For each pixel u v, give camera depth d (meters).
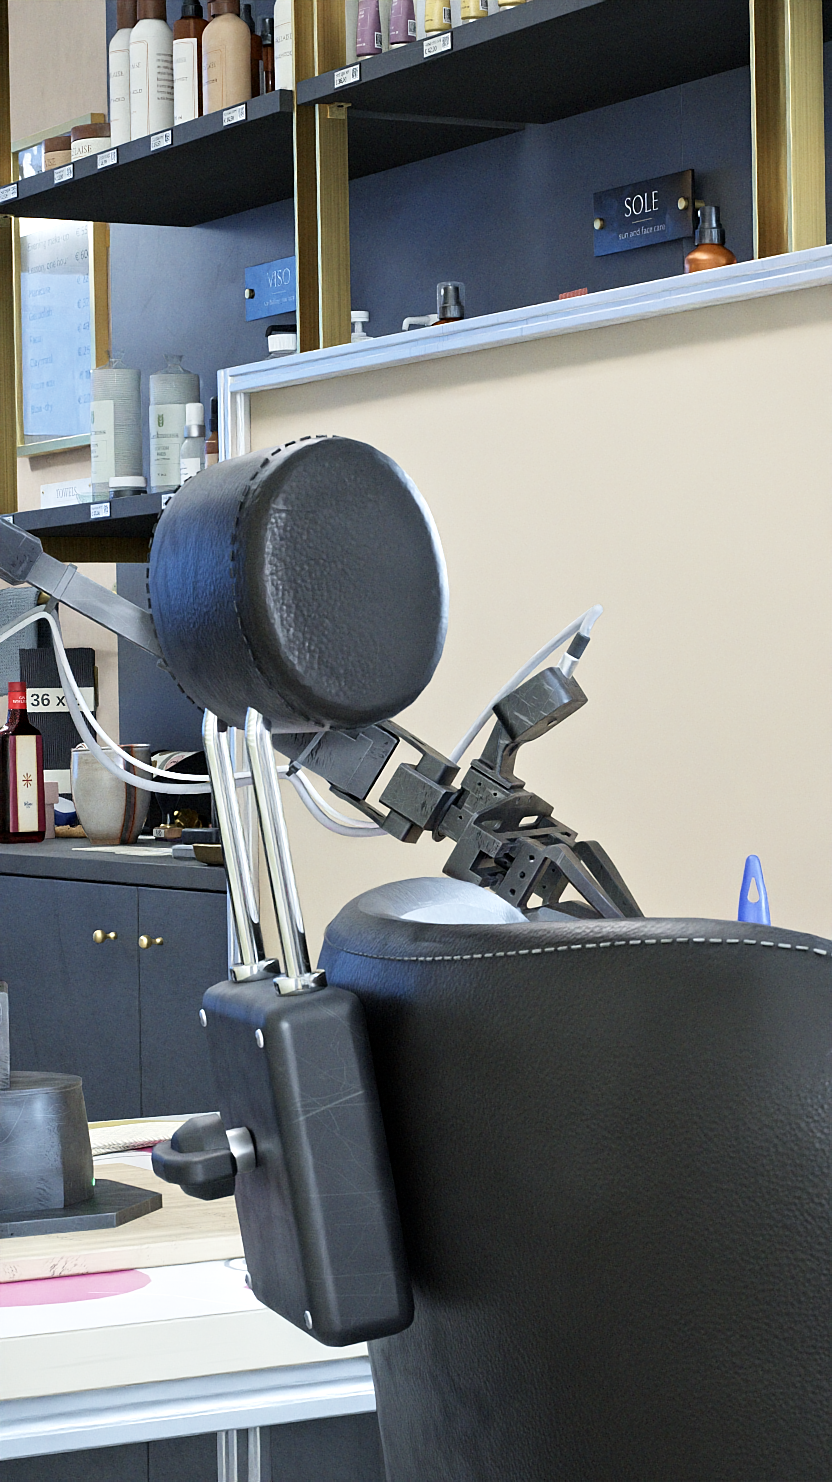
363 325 3.875
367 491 1.326
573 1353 1.289
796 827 2.196
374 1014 1.386
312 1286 1.358
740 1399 1.238
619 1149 1.259
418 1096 1.350
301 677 1.319
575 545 2.412
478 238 3.656
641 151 3.387
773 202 2.771
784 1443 1.231
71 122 4.542
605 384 2.375
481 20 3.096
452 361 2.551
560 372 2.424
